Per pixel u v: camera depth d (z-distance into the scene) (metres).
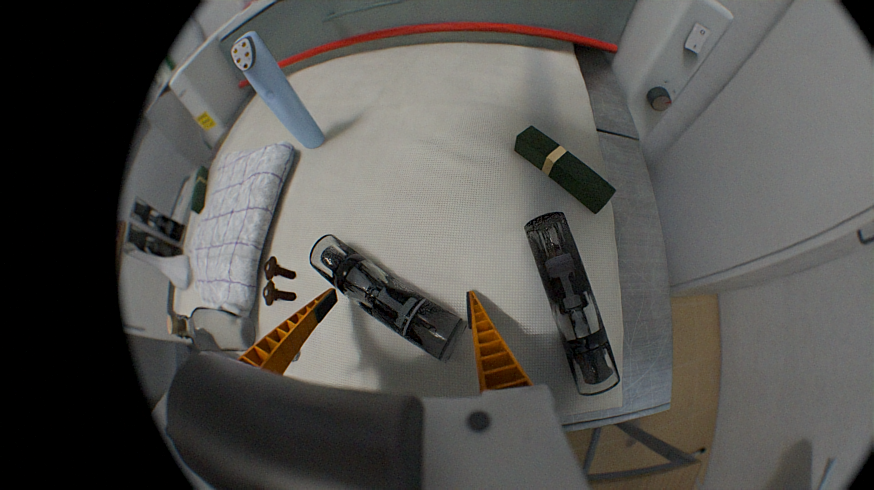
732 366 0.933
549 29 0.263
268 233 0.162
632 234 0.215
